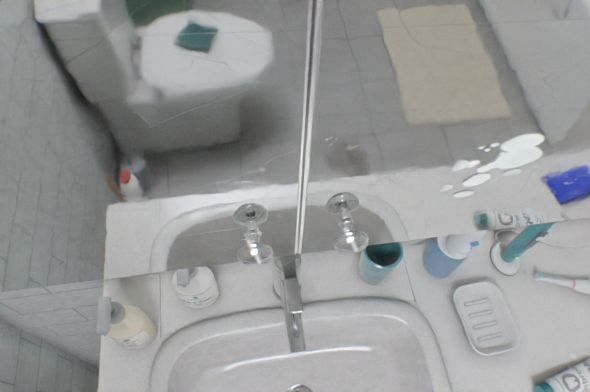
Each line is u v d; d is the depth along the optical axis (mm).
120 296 854
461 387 793
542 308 861
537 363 814
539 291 877
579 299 871
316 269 888
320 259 898
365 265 816
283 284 767
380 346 922
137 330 739
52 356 1201
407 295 867
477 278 886
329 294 865
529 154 399
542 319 852
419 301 862
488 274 891
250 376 907
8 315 977
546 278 871
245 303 853
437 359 801
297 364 919
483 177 424
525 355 820
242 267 886
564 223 947
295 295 693
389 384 897
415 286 876
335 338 923
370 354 926
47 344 1182
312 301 858
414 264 897
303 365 919
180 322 834
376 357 922
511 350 824
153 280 870
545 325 846
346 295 865
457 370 806
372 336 917
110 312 663
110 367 795
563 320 852
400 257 794
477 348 813
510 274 882
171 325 831
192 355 837
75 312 1020
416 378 842
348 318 849
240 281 873
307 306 842
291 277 710
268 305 853
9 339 1012
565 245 912
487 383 797
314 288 870
